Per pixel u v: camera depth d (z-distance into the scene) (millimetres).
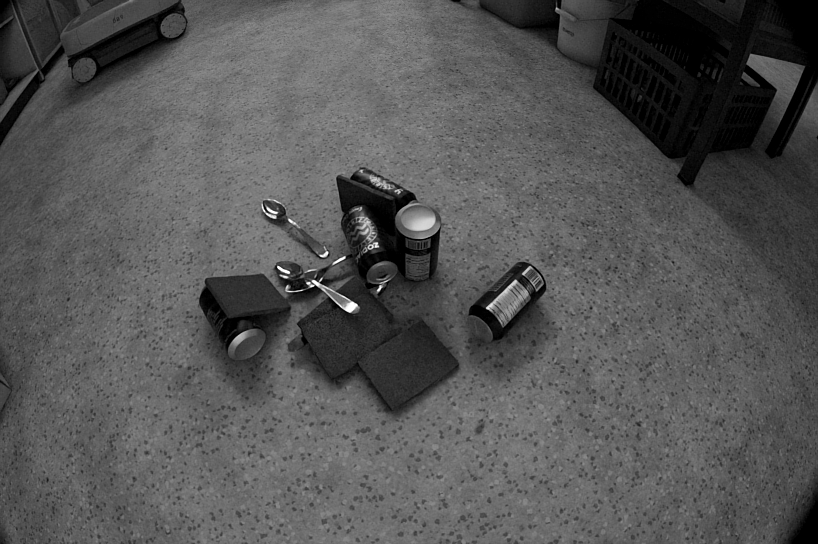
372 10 1348
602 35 970
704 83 634
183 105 1003
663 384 515
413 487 463
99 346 579
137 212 758
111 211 768
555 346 563
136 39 1274
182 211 748
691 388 505
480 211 714
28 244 735
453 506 447
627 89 862
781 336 534
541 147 820
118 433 495
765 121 992
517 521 430
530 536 417
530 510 437
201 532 424
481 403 522
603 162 795
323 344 553
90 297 637
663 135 859
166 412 519
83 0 2041
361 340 563
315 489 464
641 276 625
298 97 964
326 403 529
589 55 1043
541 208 716
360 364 541
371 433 505
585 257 651
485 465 475
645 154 818
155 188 797
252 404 529
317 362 563
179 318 608
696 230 683
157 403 526
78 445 478
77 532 397
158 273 662
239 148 852
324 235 693
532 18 1204
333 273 648
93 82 1257
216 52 1215
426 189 749
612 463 459
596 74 955
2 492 407
